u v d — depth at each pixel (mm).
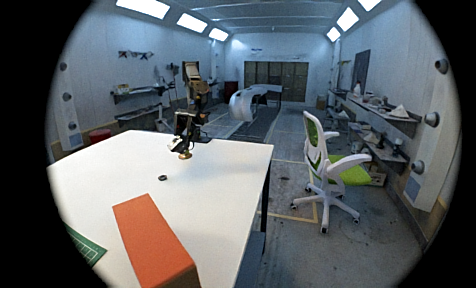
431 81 1398
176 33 4309
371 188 2096
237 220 517
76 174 680
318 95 6776
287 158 2830
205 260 394
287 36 6623
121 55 2856
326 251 1321
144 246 290
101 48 2537
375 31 2703
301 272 1167
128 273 340
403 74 1893
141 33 3276
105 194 584
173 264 265
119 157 854
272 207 1796
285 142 3471
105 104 2767
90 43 2332
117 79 2931
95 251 369
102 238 415
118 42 2824
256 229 1533
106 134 2475
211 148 993
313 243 1396
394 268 1117
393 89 2121
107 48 2640
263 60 7101
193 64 901
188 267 264
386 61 2329
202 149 978
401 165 1748
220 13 4393
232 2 3626
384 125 2310
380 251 1281
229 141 1098
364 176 1446
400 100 1947
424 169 1255
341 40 5150
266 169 794
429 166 1201
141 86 3490
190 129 697
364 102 2423
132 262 258
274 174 2380
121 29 2828
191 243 436
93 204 530
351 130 3721
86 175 682
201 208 558
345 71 4566
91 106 2528
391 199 1885
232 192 638
